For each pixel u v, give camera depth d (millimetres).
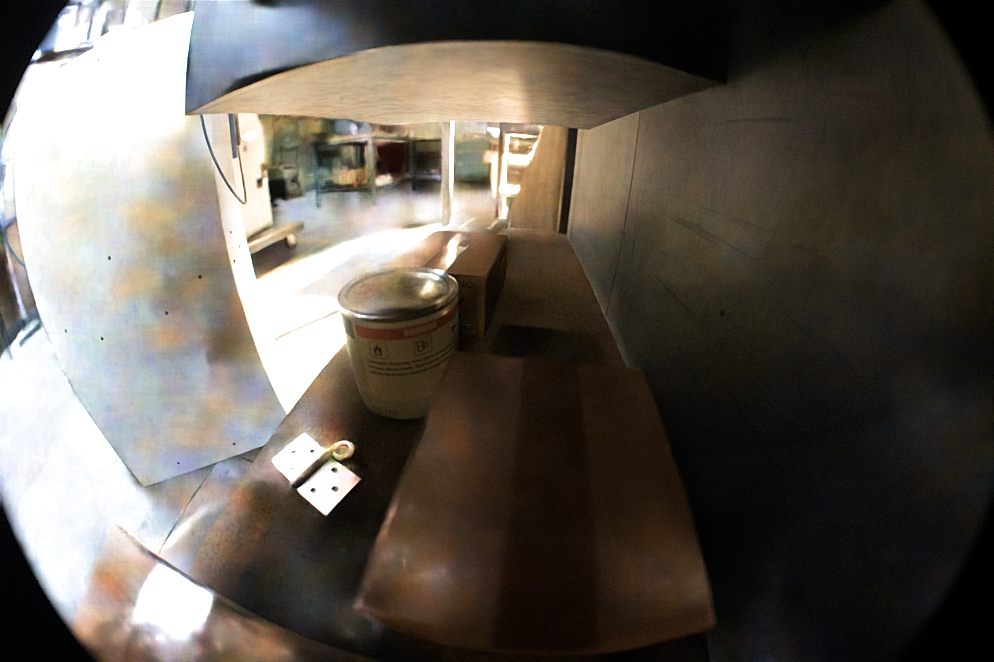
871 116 76
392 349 331
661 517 142
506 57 186
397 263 563
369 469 317
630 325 579
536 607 103
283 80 178
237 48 143
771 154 196
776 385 196
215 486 409
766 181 210
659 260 463
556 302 725
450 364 264
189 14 152
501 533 139
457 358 272
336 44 153
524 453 186
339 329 967
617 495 158
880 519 60
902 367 76
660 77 176
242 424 485
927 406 51
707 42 132
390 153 8617
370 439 356
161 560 76
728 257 281
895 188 74
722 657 123
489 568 121
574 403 227
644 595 103
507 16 143
